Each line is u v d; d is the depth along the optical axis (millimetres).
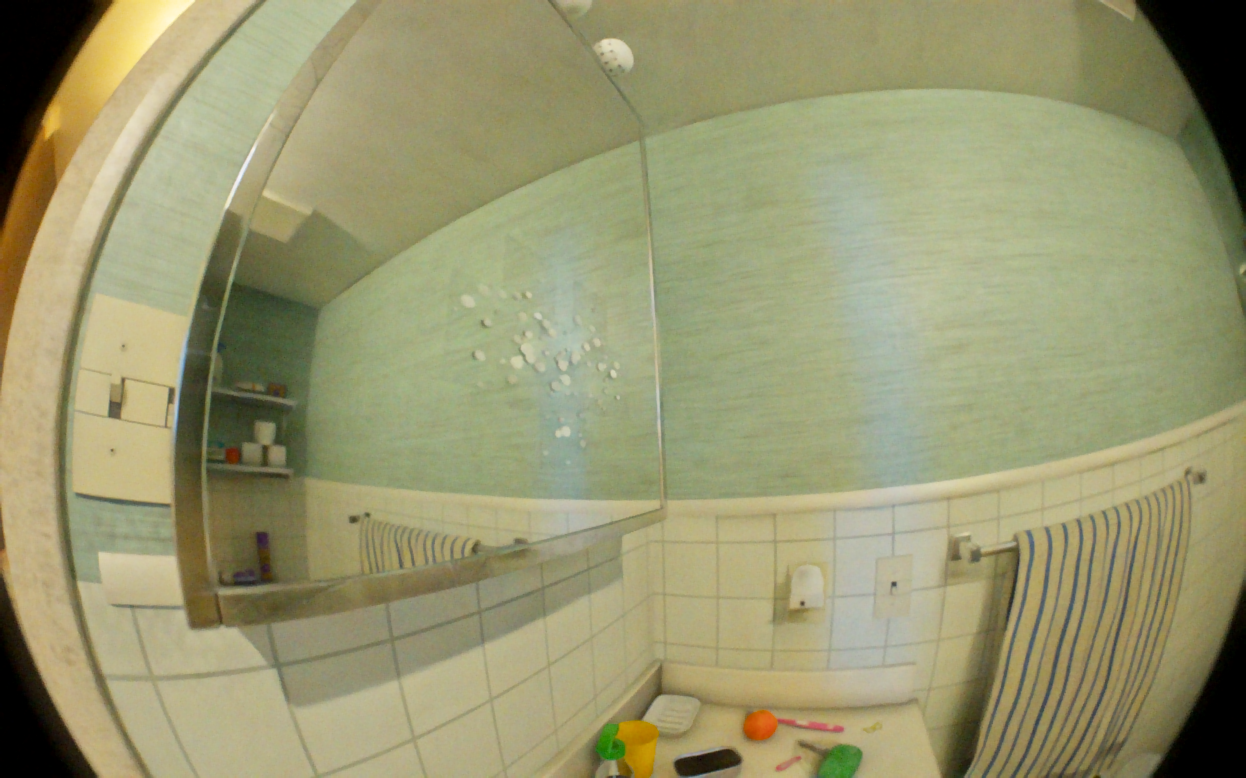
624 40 599
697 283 792
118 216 76
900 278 610
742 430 715
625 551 657
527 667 399
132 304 100
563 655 463
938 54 465
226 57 112
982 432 512
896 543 560
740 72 672
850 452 623
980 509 495
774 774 389
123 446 94
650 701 630
